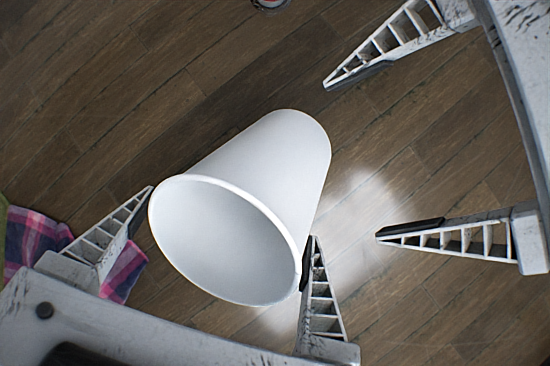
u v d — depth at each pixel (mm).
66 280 120
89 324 101
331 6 441
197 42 439
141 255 431
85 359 83
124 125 438
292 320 441
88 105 437
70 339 94
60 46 436
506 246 128
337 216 441
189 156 439
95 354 88
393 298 443
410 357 443
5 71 435
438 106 443
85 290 122
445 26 114
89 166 437
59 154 436
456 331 444
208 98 439
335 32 441
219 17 439
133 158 438
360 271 442
